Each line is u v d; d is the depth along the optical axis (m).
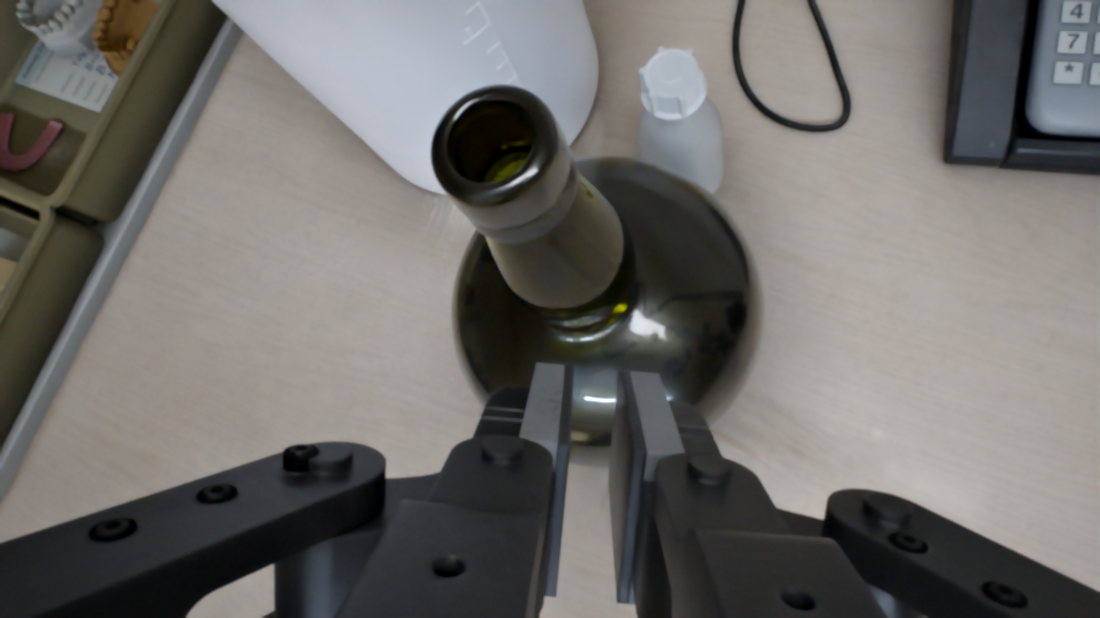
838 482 0.295
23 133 0.523
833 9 0.349
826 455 0.299
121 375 0.392
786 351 0.313
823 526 0.076
